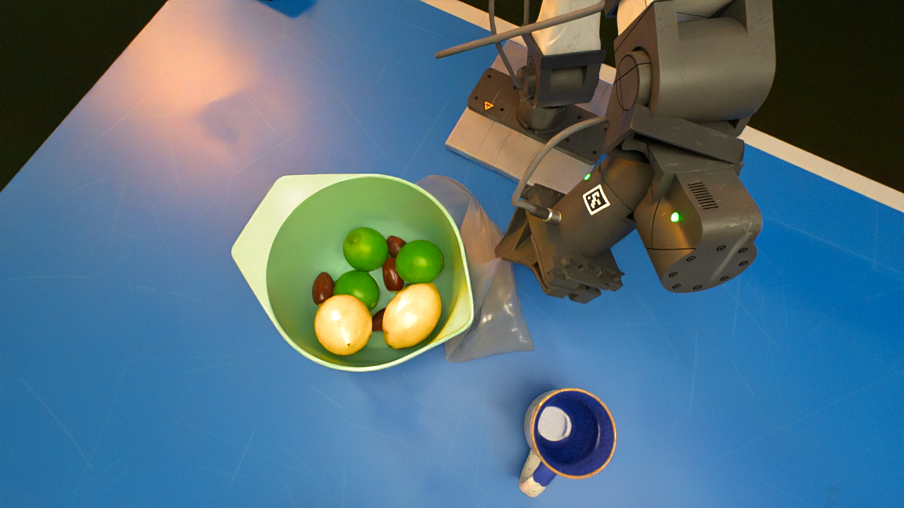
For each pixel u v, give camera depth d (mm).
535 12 1667
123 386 570
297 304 527
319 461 547
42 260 613
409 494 538
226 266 612
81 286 604
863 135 1537
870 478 546
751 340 589
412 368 577
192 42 709
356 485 541
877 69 1608
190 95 684
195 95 684
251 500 536
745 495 540
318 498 537
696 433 558
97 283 605
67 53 1547
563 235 374
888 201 647
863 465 550
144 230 625
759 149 664
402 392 570
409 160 656
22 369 574
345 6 730
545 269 364
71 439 553
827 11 1676
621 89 293
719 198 269
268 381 572
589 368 579
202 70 696
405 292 528
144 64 698
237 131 668
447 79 694
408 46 710
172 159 655
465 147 647
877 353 586
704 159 287
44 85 1512
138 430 556
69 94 1504
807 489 542
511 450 552
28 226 626
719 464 549
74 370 574
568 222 369
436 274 548
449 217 475
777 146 669
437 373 576
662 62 256
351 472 544
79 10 1596
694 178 279
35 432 554
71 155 656
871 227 633
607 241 366
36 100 1497
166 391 568
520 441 555
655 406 567
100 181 645
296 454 549
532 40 502
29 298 599
